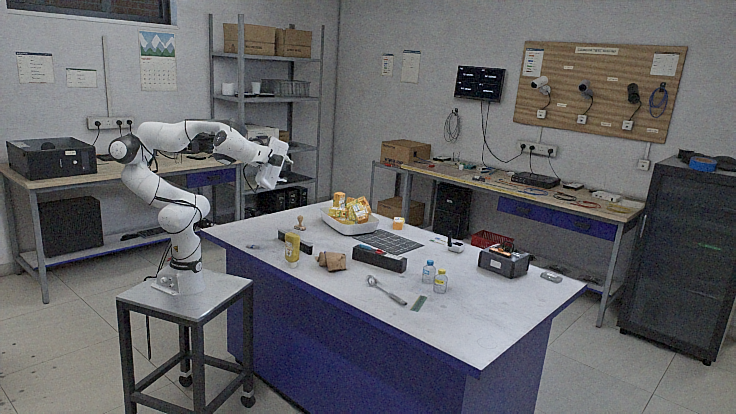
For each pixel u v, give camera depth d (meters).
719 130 3.232
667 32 3.329
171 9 4.001
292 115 5.034
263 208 4.872
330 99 5.423
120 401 2.374
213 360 2.389
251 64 4.579
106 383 2.491
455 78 4.444
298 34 4.442
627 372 2.904
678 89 3.343
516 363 2.020
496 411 1.980
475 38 4.251
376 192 5.305
